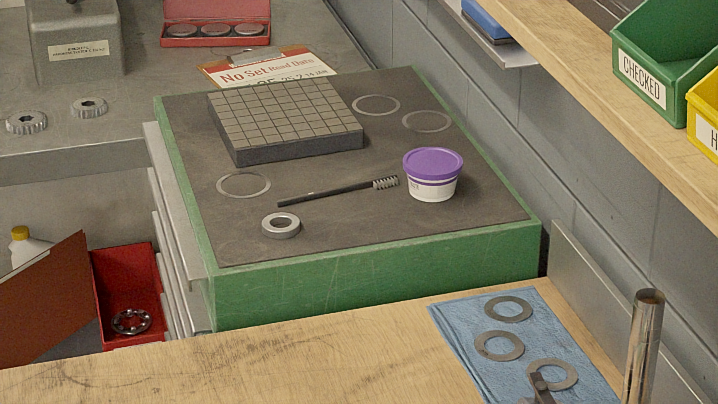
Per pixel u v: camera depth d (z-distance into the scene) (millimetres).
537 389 1141
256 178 1784
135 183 2961
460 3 1747
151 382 1468
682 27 975
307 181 1775
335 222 1676
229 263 1588
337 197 1735
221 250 1615
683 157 857
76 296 2669
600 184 1530
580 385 1454
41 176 2094
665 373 1362
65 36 2254
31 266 2524
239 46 2453
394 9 2289
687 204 833
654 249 1414
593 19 1068
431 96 2022
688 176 834
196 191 1752
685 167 845
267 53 2390
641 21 961
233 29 2499
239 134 1831
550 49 1023
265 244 1628
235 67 2352
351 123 1861
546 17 1085
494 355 1500
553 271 1636
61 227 2963
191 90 2274
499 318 1565
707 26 981
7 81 2313
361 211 1701
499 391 1442
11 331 2529
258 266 1587
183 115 1964
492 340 1529
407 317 1580
